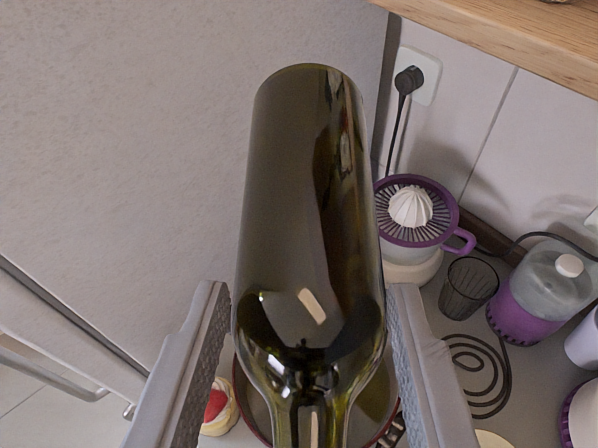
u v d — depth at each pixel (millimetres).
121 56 347
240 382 543
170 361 138
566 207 576
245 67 445
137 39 348
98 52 333
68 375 1542
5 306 422
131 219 467
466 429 114
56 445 1400
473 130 624
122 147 402
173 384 130
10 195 355
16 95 311
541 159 563
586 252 486
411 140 743
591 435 478
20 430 1435
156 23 350
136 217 471
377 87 652
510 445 531
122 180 426
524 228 657
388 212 620
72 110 347
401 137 760
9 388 1526
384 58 679
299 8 446
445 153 697
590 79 235
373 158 866
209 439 575
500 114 572
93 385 1514
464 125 631
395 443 475
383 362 586
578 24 252
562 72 245
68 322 506
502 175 630
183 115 428
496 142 604
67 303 480
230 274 697
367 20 536
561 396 581
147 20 344
